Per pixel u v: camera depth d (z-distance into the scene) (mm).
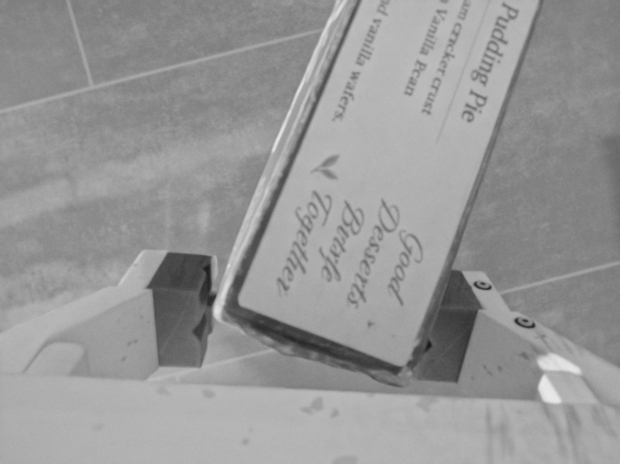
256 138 241
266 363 255
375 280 74
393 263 75
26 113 236
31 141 238
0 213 242
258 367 255
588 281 255
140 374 84
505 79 80
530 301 255
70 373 59
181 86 237
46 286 246
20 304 247
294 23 235
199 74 237
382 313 74
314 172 72
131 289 80
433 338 87
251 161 242
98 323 72
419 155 76
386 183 75
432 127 77
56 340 66
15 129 237
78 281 247
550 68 241
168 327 85
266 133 241
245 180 243
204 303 88
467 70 79
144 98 237
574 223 251
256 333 70
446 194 77
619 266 254
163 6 233
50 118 237
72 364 61
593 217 251
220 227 246
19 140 238
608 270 254
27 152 238
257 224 70
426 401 51
